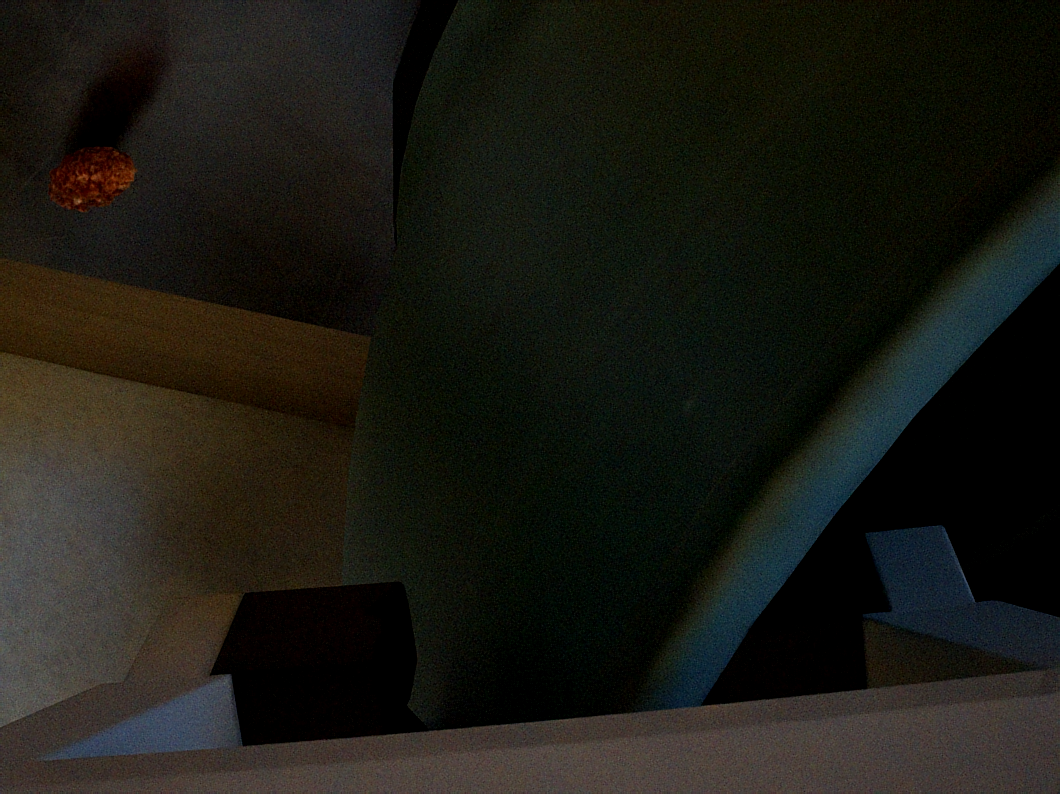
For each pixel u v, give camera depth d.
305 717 0.135
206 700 0.132
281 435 0.745
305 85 0.572
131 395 0.730
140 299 0.698
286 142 0.587
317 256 0.623
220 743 0.133
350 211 0.609
